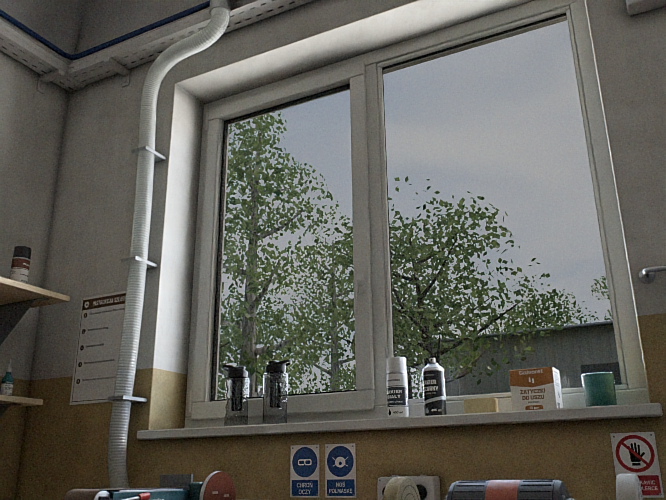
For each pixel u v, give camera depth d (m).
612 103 1.873
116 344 2.497
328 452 1.972
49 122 2.967
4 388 2.415
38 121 2.913
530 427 1.730
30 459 2.541
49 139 2.952
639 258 1.722
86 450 2.421
